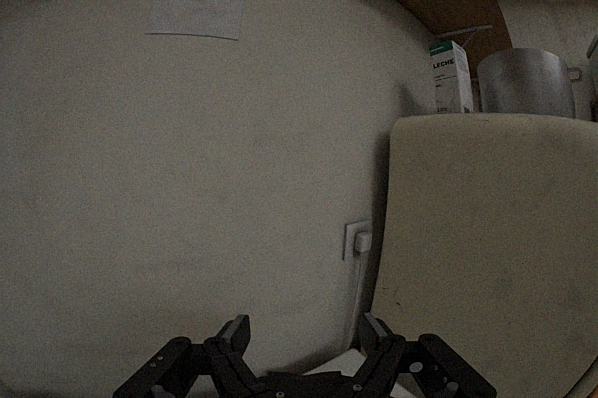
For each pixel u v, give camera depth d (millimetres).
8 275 108
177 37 210
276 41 284
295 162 349
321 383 63
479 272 247
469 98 315
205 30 225
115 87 187
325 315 468
